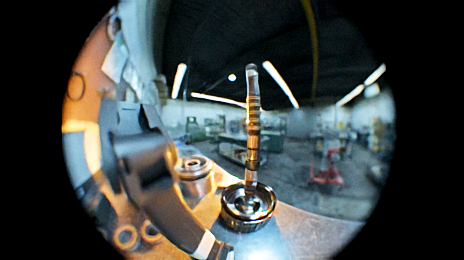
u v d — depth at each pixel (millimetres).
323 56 1351
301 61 2197
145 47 645
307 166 1747
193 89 5903
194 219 70
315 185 964
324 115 5009
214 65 3298
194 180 330
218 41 1897
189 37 1558
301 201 768
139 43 438
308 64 2190
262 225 159
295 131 7497
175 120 5093
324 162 1069
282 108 8609
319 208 476
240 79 4698
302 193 923
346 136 1302
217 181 502
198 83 4972
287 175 1604
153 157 61
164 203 52
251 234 148
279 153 3177
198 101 6201
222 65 3284
